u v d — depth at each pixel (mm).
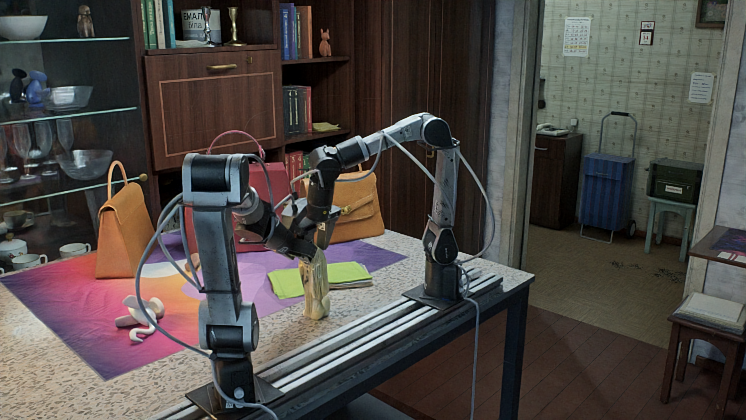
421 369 2931
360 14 2697
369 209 2000
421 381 2833
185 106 2132
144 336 1378
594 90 4736
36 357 1285
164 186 2430
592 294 3735
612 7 4504
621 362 2981
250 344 1023
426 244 1470
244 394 1038
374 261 1817
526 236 3648
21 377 1211
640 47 4433
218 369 1023
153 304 1439
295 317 1474
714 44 4099
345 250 1904
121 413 1104
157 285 1646
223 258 959
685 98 4301
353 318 1470
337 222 1947
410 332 1365
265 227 1196
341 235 1962
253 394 1045
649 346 3127
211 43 2263
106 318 1460
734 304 2543
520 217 3519
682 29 4214
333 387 1191
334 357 1222
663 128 4448
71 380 1204
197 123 2181
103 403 1132
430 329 1409
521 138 3344
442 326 1431
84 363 1266
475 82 3228
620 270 4096
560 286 3851
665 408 2616
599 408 2623
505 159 3424
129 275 1678
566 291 3779
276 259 1831
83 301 1548
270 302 1550
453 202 1375
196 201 938
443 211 1411
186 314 1484
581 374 2882
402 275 1719
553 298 3683
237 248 1871
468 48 3120
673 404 2643
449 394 2732
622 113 4524
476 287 1545
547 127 4917
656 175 4244
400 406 2638
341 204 1949
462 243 3447
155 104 2046
